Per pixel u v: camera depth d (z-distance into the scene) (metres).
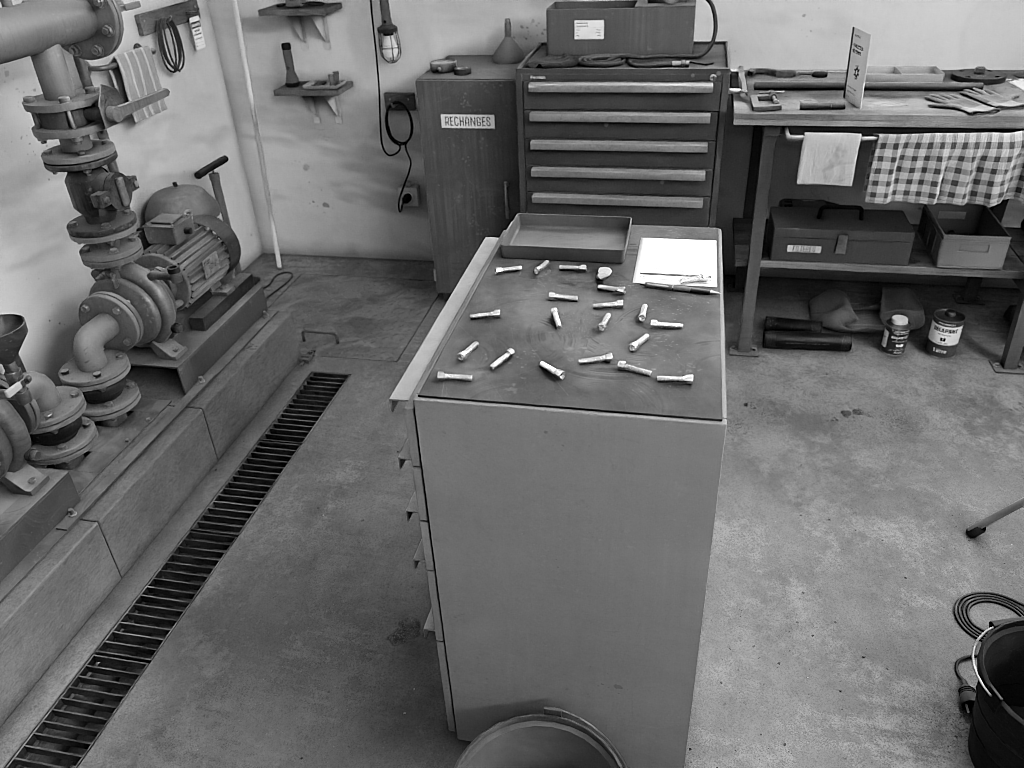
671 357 1.231
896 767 1.583
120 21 2.131
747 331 2.884
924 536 2.111
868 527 2.148
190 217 2.588
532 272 1.510
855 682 1.749
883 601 1.934
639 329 1.309
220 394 2.498
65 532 1.960
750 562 2.060
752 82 2.791
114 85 2.748
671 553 1.229
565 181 2.791
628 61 2.630
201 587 2.068
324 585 2.055
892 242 2.693
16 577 1.837
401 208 3.474
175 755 1.671
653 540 1.222
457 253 3.202
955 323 2.760
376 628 1.931
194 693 1.797
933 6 2.807
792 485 2.304
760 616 1.912
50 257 2.594
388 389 2.825
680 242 1.599
